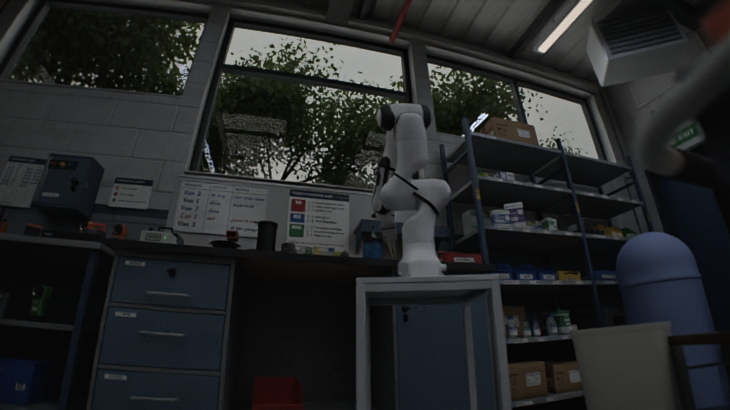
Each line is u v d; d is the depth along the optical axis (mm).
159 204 1962
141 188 1949
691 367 1068
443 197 1165
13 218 1681
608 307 2115
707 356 1454
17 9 2153
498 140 2315
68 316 1603
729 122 204
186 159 2110
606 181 2894
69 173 1716
